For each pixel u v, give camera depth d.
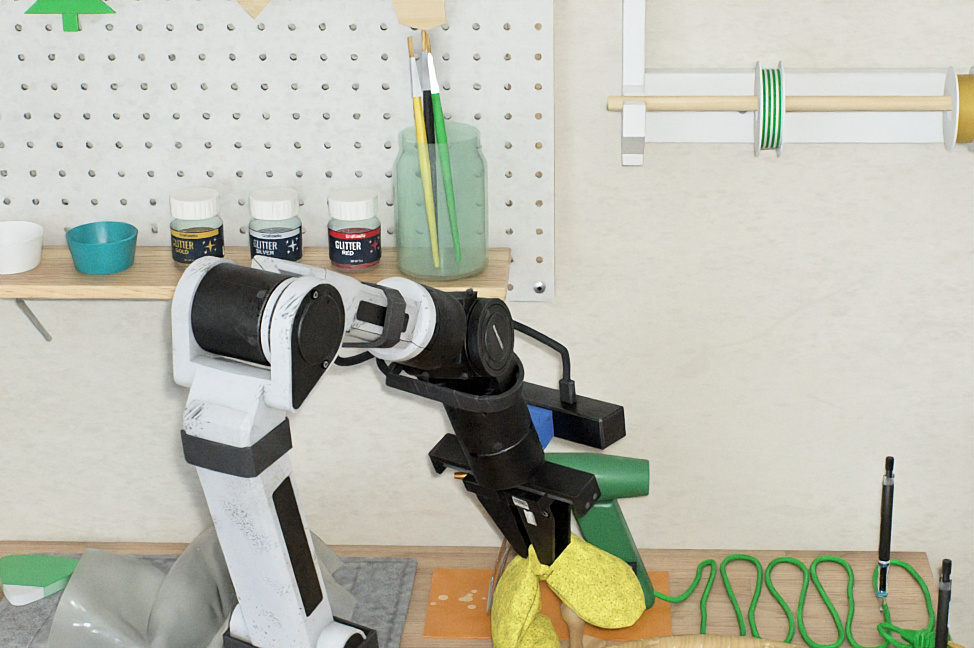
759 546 1.911
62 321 1.866
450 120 1.750
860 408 1.855
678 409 1.865
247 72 1.745
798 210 1.791
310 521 1.926
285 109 1.755
